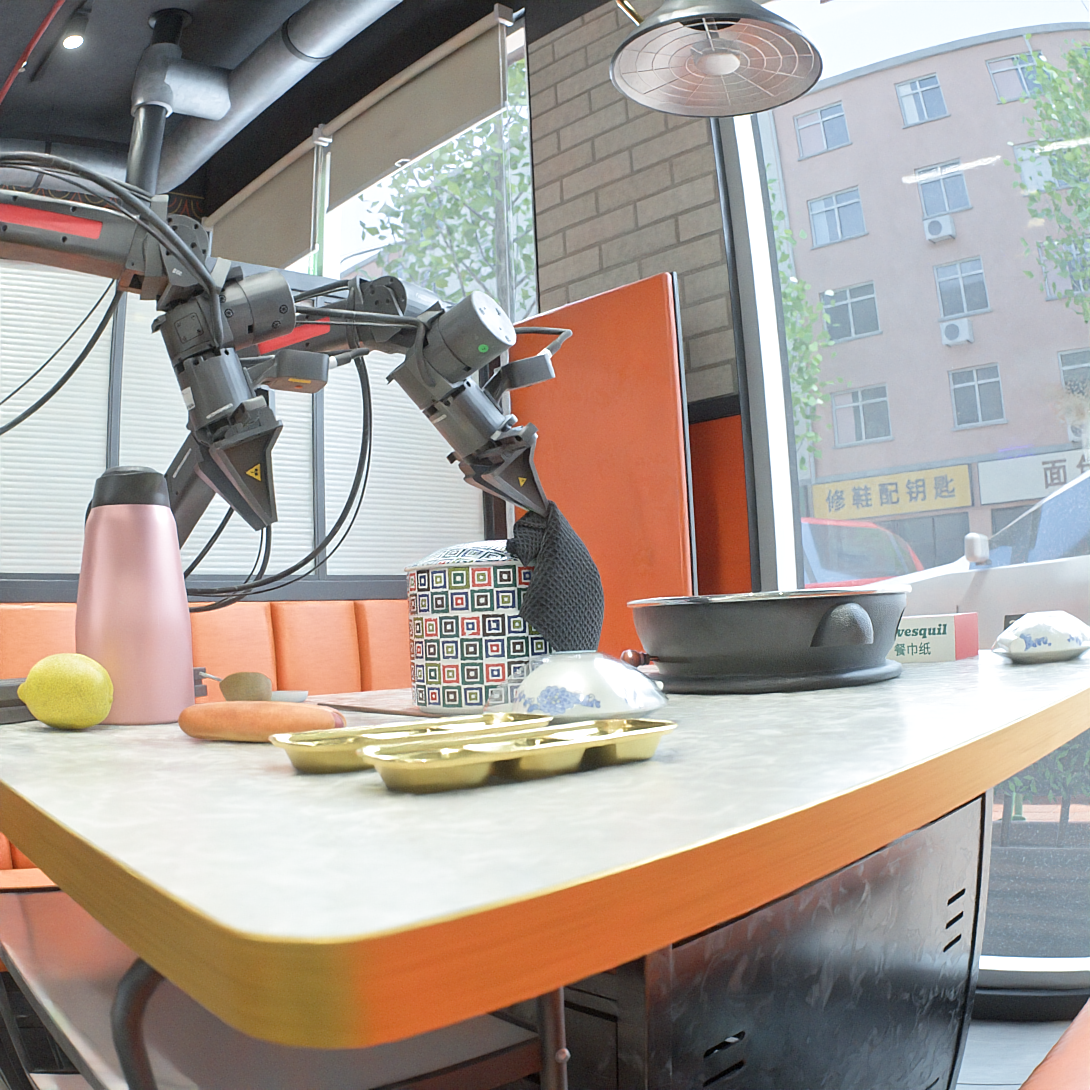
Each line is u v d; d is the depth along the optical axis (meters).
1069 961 1.510
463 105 2.740
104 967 0.693
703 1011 0.697
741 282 2.092
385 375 2.070
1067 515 3.508
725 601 1.047
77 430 1.598
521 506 0.986
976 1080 1.289
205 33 3.088
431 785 0.526
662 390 1.933
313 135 3.307
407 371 0.912
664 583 1.921
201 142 3.271
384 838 0.416
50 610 1.496
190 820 0.448
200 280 0.762
